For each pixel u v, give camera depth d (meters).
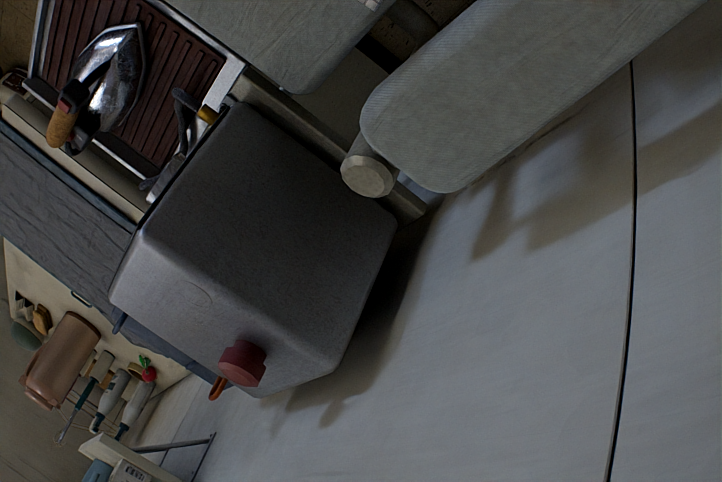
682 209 0.353
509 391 0.406
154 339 0.809
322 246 0.638
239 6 0.563
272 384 0.686
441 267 0.640
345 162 0.531
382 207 0.712
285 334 0.576
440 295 0.600
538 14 0.323
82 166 0.959
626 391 0.308
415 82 0.398
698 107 0.394
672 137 0.406
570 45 0.330
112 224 1.050
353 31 0.545
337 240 0.652
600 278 0.393
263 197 0.619
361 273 0.653
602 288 0.385
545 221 0.508
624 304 0.355
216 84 0.697
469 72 0.375
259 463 0.730
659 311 0.322
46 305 1.719
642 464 0.264
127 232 1.052
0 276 2.169
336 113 1.384
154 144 0.822
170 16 0.632
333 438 0.599
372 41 1.574
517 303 0.469
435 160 0.448
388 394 0.560
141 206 1.000
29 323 1.950
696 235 0.328
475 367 0.464
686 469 0.236
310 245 0.630
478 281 0.549
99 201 0.992
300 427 0.693
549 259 0.466
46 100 0.805
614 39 0.314
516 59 0.354
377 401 0.570
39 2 0.655
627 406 0.300
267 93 0.658
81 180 0.996
